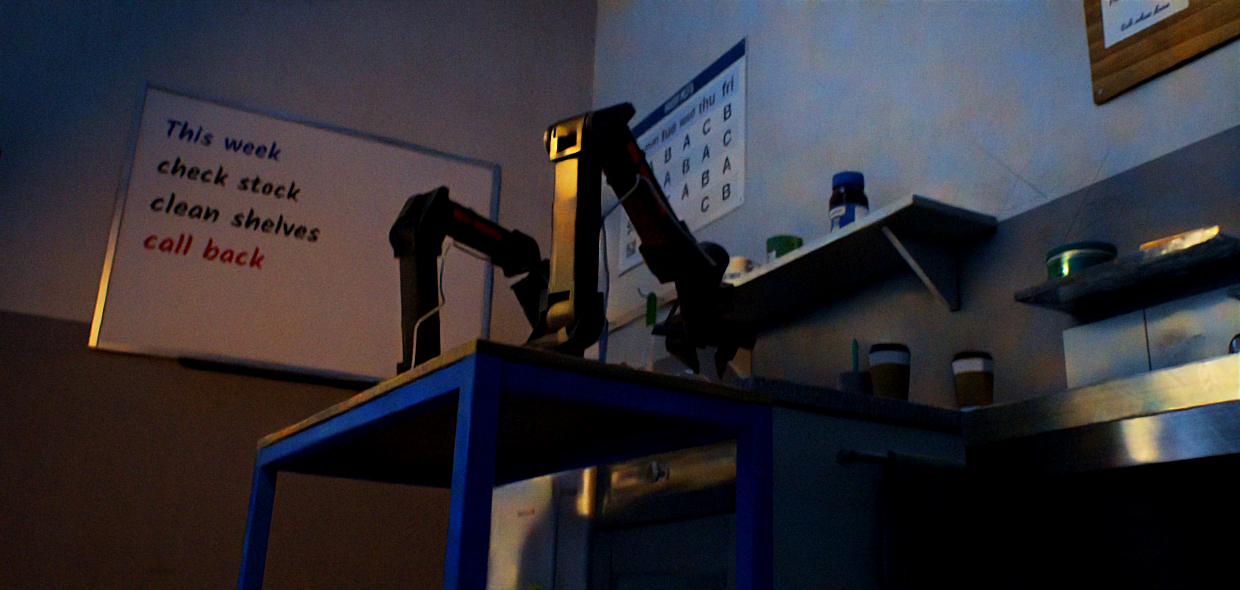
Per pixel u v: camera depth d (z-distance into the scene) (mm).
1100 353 1628
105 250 2832
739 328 2519
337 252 3124
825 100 2424
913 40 2175
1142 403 1127
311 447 1517
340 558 2924
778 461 1419
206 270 2933
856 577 1433
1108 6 1719
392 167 3275
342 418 1405
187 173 2973
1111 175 1675
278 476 2899
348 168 3206
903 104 2169
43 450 2647
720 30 2941
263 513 1724
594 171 1413
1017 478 1263
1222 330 1456
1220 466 1051
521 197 3479
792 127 2528
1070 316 1700
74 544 2629
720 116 2844
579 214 1374
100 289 2787
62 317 2742
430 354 1767
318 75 3246
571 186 1394
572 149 1403
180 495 2771
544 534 1970
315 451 1553
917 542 1403
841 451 1432
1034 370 1747
